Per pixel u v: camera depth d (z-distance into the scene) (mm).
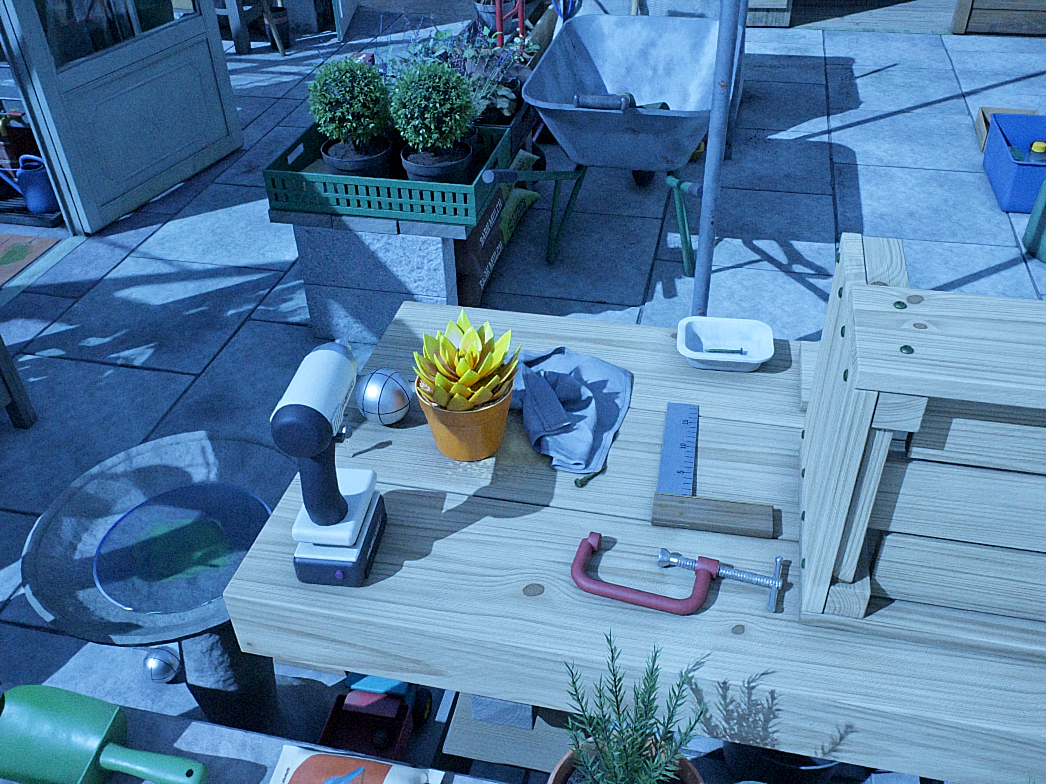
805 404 1215
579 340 1368
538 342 1367
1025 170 3283
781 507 1087
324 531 971
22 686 1102
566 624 961
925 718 871
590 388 1268
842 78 4534
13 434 2536
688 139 2783
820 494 903
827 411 926
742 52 3554
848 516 864
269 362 2773
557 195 2924
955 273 3070
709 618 963
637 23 3368
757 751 1567
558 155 3902
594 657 929
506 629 958
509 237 3243
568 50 3273
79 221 3392
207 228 3466
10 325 2972
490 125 2769
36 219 3486
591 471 1133
